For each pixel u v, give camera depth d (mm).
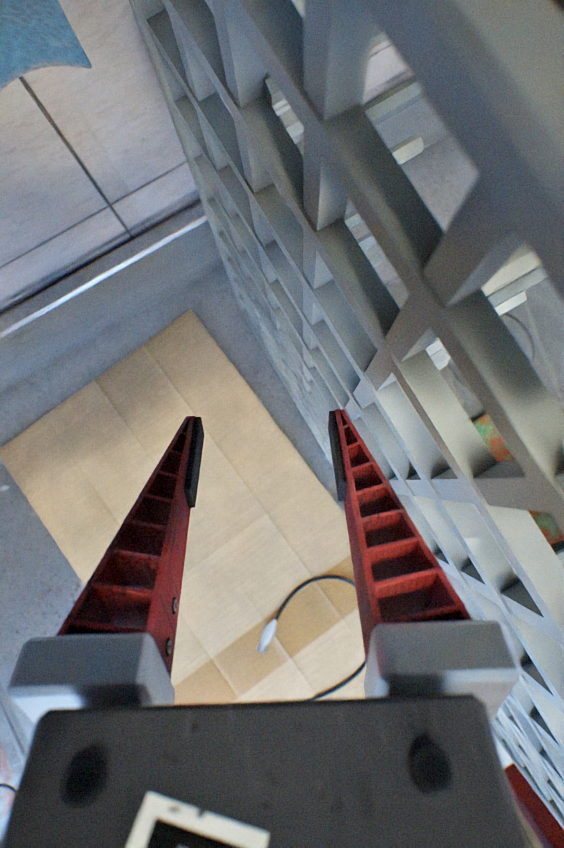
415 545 125
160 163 415
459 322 96
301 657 521
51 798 76
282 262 238
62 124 335
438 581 116
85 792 75
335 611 524
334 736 81
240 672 522
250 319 554
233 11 112
